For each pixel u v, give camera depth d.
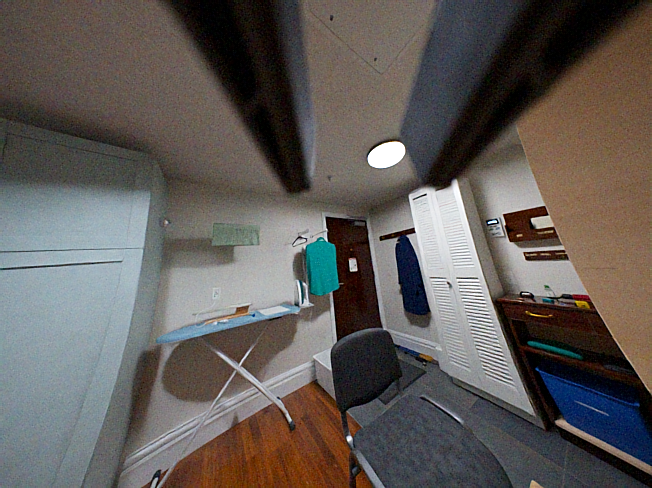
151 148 1.381
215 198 1.952
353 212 3.095
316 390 1.917
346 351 1.042
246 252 1.999
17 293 0.945
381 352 1.148
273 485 1.204
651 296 0.284
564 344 1.490
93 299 1.028
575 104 0.333
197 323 1.650
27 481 0.900
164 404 1.472
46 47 0.865
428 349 2.358
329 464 1.260
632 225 0.292
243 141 1.364
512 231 1.774
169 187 1.762
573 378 1.524
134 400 1.360
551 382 1.432
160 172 1.439
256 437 1.503
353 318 2.598
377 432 0.885
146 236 1.185
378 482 0.693
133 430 1.390
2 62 0.930
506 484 0.743
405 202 2.711
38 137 1.076
